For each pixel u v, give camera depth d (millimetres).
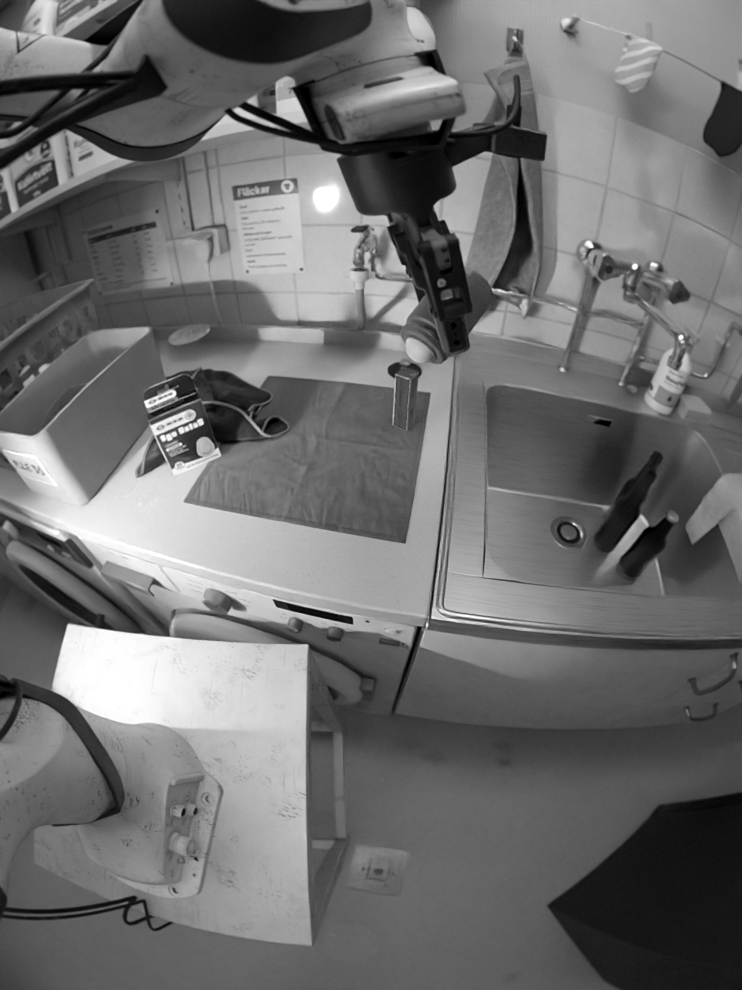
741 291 494
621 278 593
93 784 173
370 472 537
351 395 662
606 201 494
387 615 409
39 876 471
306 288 771
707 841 390
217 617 679
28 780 109
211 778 321
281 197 620
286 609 512
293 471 538
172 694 391
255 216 656
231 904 223
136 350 535
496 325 749
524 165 443
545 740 995
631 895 406
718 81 193
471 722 937
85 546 580
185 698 389
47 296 599
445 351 289
